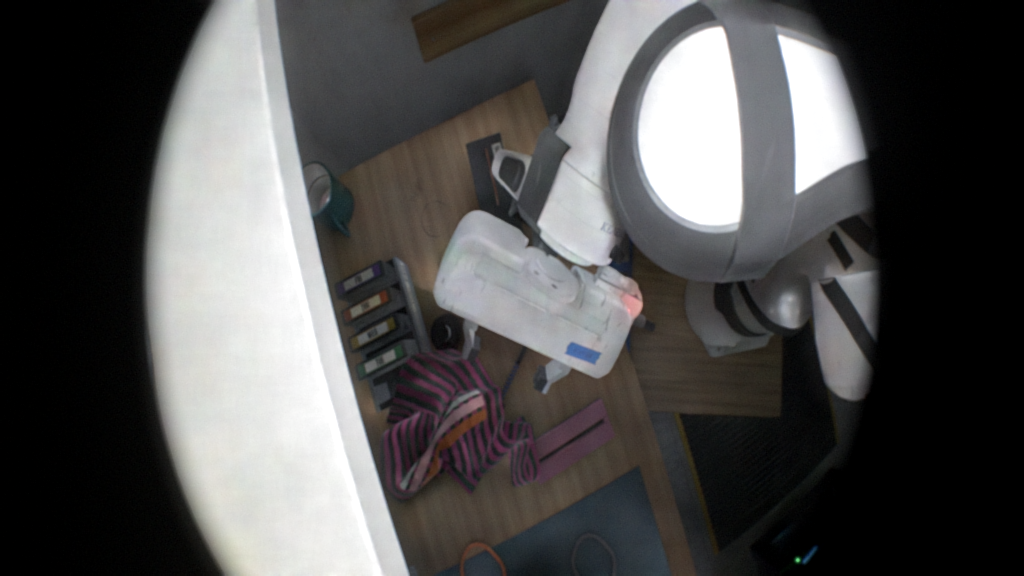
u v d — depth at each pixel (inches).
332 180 21.80
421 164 25.83
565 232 10.04
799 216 4.29
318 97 31.89
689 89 4.65
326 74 30.09
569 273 12.99
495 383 24.14
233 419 4.06
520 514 23.18
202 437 4.02
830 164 3.96
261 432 4.06
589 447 23.12
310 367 4.16
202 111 4.54
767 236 4.54
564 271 12.89
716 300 23.32
